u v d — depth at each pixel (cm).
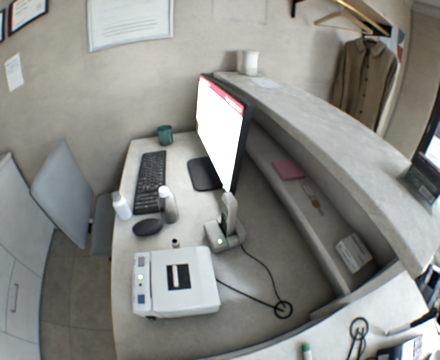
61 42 52.0
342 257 30.6
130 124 98.2
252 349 25.2
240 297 42.5
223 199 47.4
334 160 27.6
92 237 81.9
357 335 19.5
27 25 32.0
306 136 33.8
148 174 76.2
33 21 33.0
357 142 34.1
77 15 46.2
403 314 19.3
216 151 64.0
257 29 79.6
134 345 29.6
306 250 53.1
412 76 104.8
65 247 116.4
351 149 31.1
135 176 77.9
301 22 78.7
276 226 60.6
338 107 113.7
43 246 98.1
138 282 33.1
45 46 48.1
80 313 79.3
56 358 44.1
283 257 51.6
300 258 51.0
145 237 55.3
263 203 68.6
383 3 60.3
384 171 26.1
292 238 56.8
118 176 117.9
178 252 39.2
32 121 70.2
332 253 31.9
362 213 33.0
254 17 74.3
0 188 59.4
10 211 67.4
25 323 42.6
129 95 87.2
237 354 24.0
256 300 41.4
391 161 29.4
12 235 64.6
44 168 53.8
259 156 58.6
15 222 70.8
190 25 71.5
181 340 32.7
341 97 108.5
